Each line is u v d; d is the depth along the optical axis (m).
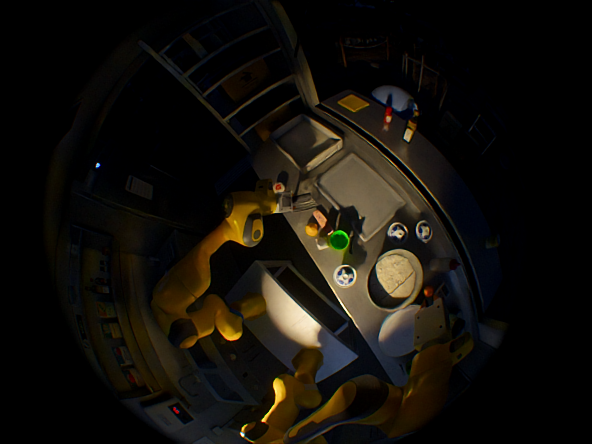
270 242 1.795
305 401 0.319
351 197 0.704
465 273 0.333
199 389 0.608
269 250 1.775
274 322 0.827
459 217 0.398
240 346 0.955
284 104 0.819
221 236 0.500
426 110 1.391
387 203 0.634
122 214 0.692
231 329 0.527
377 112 0.663
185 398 0.416
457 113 1.071
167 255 1.079
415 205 0.580
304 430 0.074
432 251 0.503
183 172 3.036
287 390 0.354
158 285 0.269
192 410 0.337
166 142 2.960
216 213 1.975
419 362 0.101
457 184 0.421
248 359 0.898
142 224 0.902
